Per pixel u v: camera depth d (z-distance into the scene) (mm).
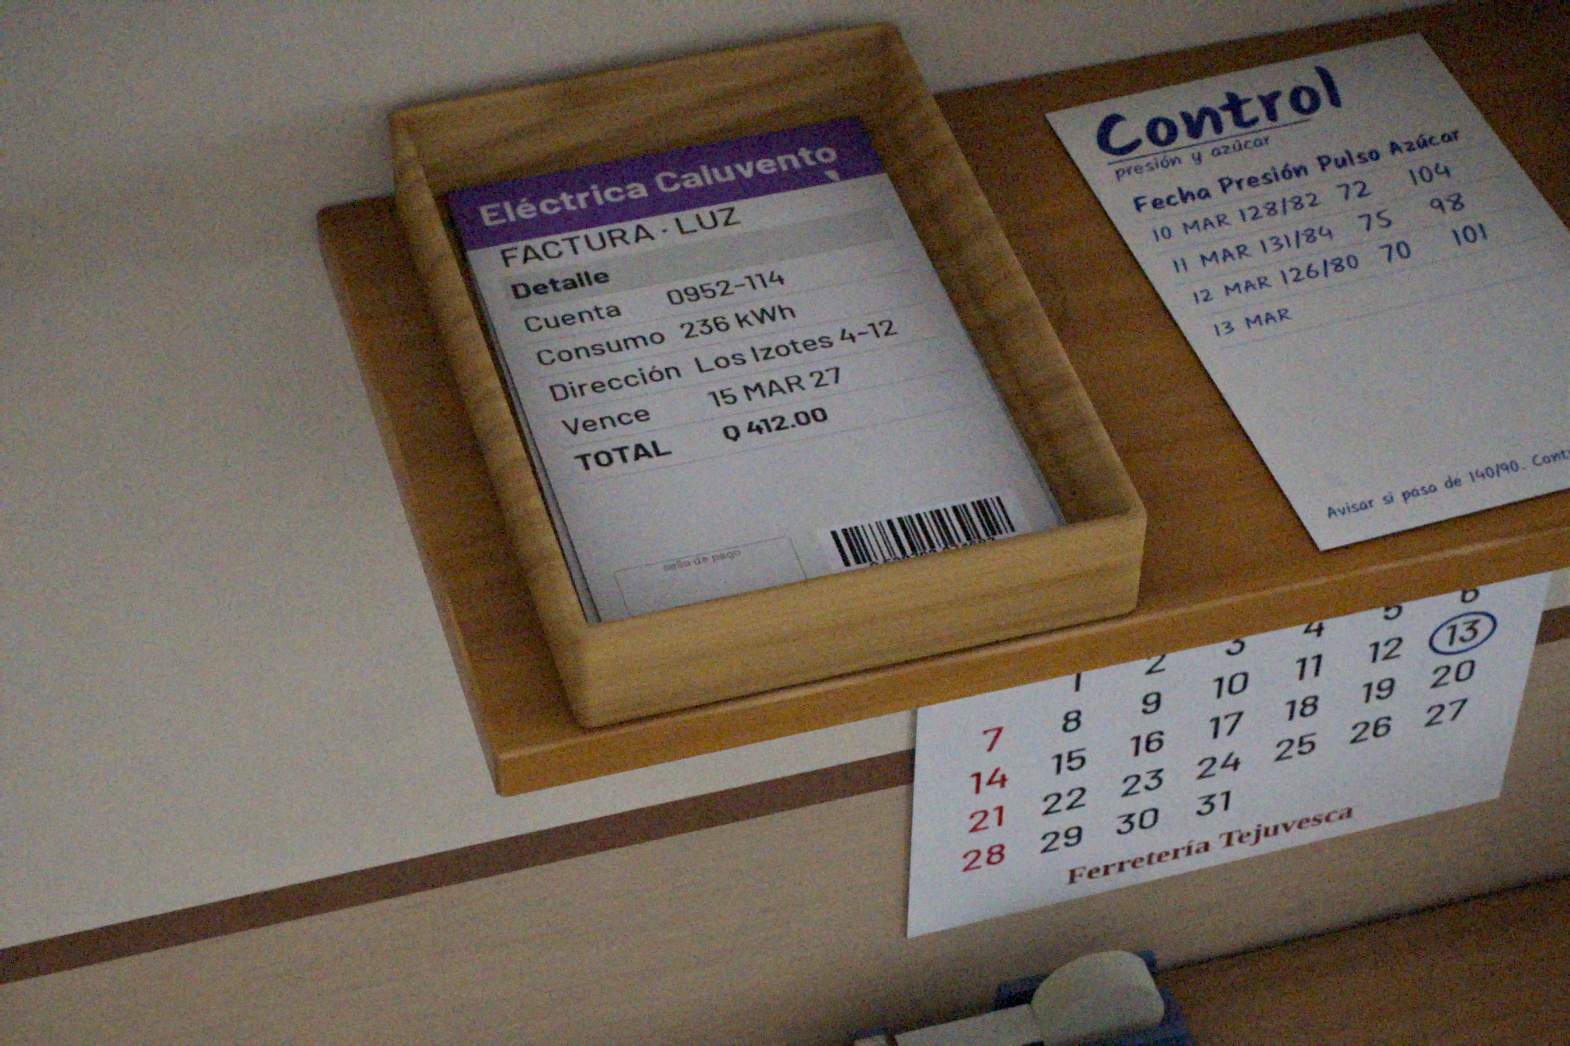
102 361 1200
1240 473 1096
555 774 1035
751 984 1566
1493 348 1131
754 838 1490
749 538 1062
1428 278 1152
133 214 1157
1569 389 1119
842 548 1060
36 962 1421
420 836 1430
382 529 1296
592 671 1010
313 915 1447
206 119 1137
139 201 1154
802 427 1092
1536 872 1674
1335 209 1173
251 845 1405
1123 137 1195
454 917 1474
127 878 1399
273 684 1340
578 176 1166
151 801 1370
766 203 1158
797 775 1467
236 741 1358
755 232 1149
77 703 1318
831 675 1040
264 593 1303
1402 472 1095
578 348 1114
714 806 1467
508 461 1047
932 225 1160
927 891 1549
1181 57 1225
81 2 1090
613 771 1042
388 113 1156
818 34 1168
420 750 1391
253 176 1159
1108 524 1026
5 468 1223
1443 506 1086
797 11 1171
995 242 1104
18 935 1406
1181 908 1614
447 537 1078
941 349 1114
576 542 1061
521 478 1038
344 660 1342
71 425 1217
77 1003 1447
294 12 1115
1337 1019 1615
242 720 1350
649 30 1160
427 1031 1526
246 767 1370
